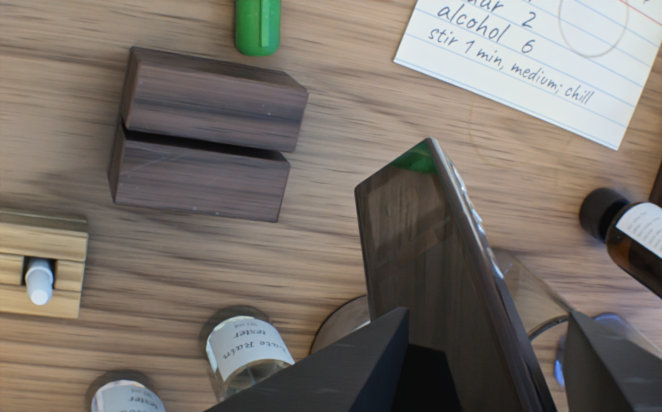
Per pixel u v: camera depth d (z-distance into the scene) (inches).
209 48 11.28
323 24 11.69
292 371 3.64
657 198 14.96
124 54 10.90
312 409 3.25
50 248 10.94
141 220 11.96
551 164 14.06
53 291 11.21
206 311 12.94
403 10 12.01
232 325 12.43
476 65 12.72
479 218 5.81
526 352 4.11
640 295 16.23
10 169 10.96
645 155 14.75
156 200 10.67
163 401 13.35
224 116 10.52
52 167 11.17
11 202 11.15
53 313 11.34
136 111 10.10
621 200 14.13
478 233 5.37
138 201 10.59
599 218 14.11
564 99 13.55
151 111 10.17
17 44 10.31
